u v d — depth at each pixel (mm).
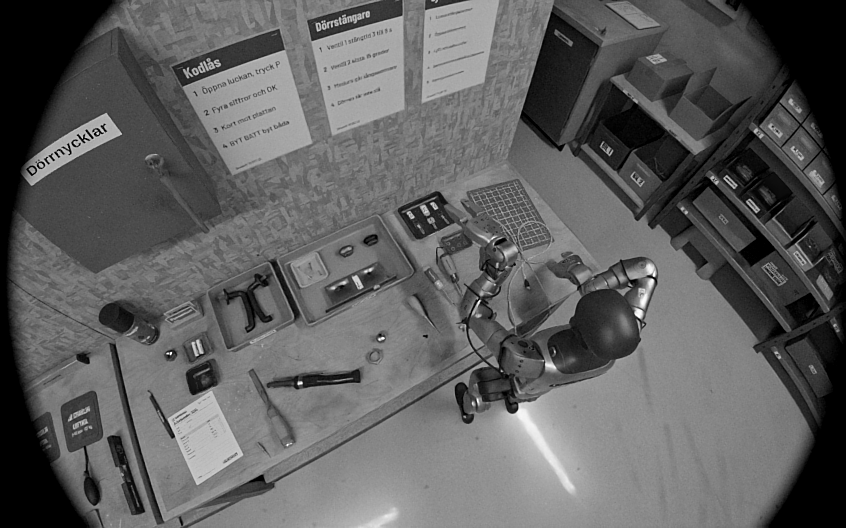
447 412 1835
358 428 1638
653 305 2142
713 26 1773
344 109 855
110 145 516
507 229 1277
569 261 1053
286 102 760
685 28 1931
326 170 988
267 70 680
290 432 962
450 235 1246
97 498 823
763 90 1707
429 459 1734
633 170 2300
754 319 2124
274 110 760
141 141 543
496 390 1198
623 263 934
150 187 617
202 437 941
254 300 1104
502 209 1315
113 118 487
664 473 1723
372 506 1632
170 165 607
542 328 2053
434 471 1711
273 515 1590
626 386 1921
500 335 878
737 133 1623
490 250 896
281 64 685
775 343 1884
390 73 838
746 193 1730
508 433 1800
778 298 1842
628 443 1789
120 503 844
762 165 1769
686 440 1796
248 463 921
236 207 922
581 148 2589
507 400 1829
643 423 1835
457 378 1912
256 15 586
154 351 1039
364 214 1239
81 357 978
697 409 1870
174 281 1007
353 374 1013
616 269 933
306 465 1698
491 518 1626
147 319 1066
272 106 750
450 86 968
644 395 1901
